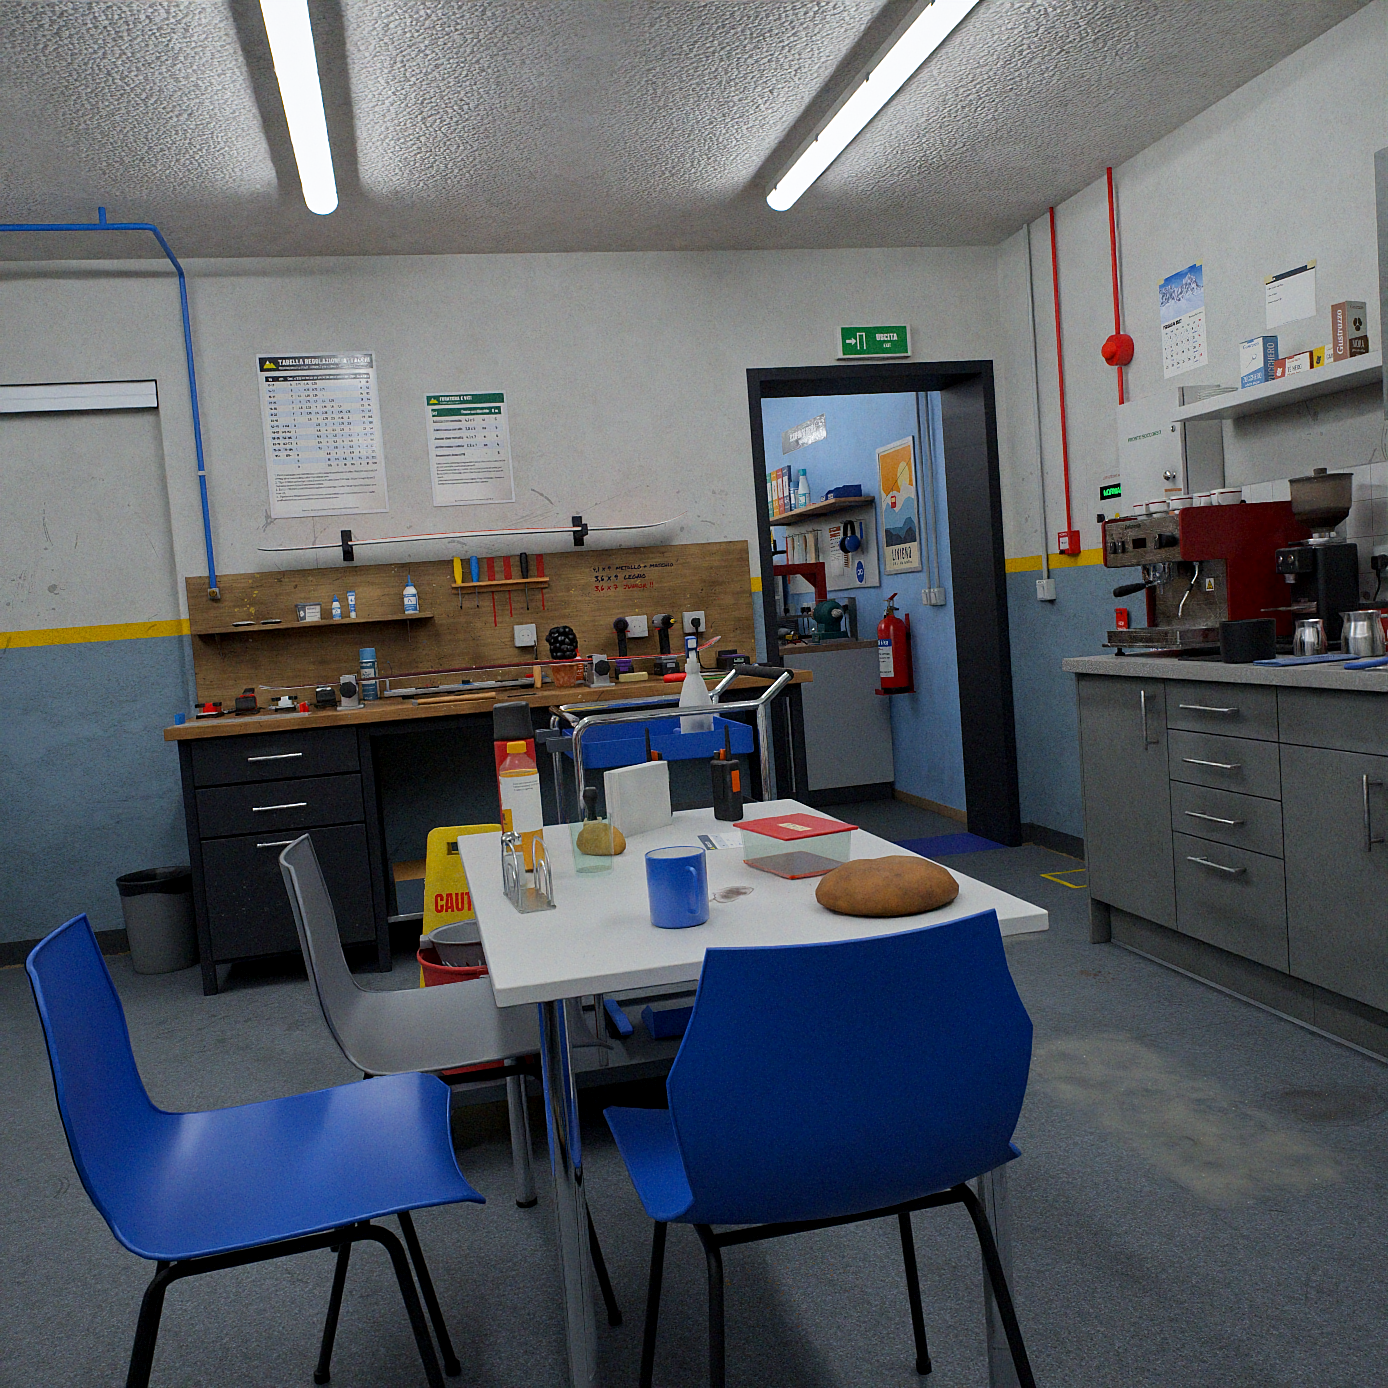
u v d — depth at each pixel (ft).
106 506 15.629
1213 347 13.318
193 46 10.002
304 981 14.020
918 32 10.276
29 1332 7.155
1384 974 9.120
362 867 13.957
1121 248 14.785
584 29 10.228
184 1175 5.559
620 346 16.657
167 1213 5.184
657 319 16.746
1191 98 12.748
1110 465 15.421
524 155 12.895
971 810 19.410
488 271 16.239
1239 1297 6.581
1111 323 15.125
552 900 6.009
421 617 15.791
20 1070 11.732
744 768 17.315
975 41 11.022
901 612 22.300
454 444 16.239
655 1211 4.735
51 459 15.466
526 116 11.902
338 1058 11.382
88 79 10.435
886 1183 4.586
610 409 16.669
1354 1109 8.713
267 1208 5.180
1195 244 13.455
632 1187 8.378
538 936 5.489
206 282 15.508
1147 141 13.919
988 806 18.816
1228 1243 7.115
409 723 14.055
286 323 15.734
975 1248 7.271
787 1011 4.346
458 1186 5.175
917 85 11.884
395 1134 5.814
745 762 17.314
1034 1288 6.813
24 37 9.647
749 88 11.654
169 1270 4.862
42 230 13.350
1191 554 11.504
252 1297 7.348
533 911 5.951
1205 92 12.616
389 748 16.264
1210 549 11.544
